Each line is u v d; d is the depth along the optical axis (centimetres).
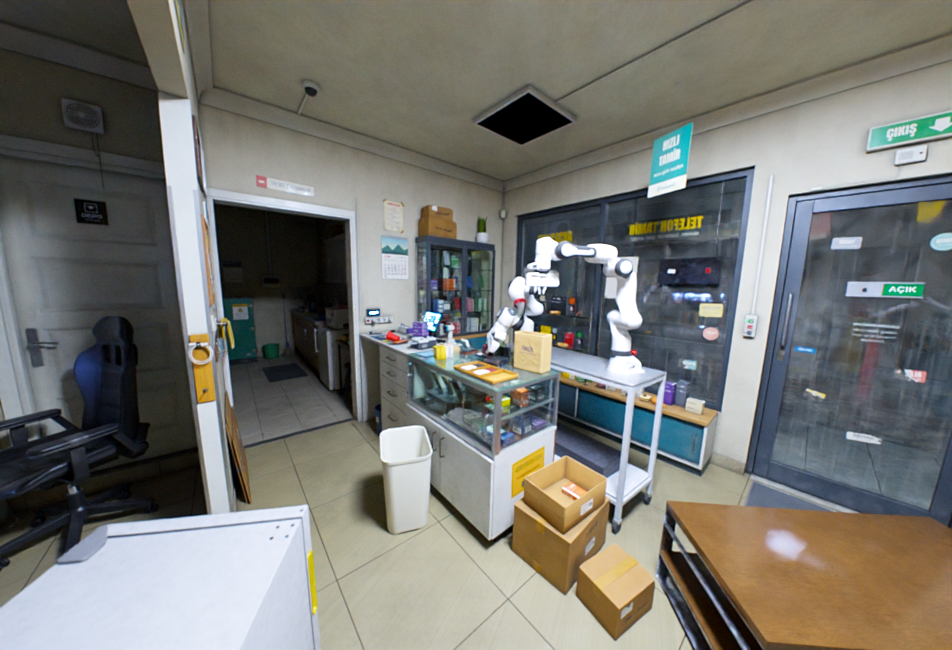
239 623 52.1
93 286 189.6
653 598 137.2
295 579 71.9
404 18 150.4
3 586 131.4
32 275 173.1
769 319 213.0
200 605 54.7
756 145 210.7
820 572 104.1
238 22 152.7
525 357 183.0
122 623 50.9
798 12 138.4
